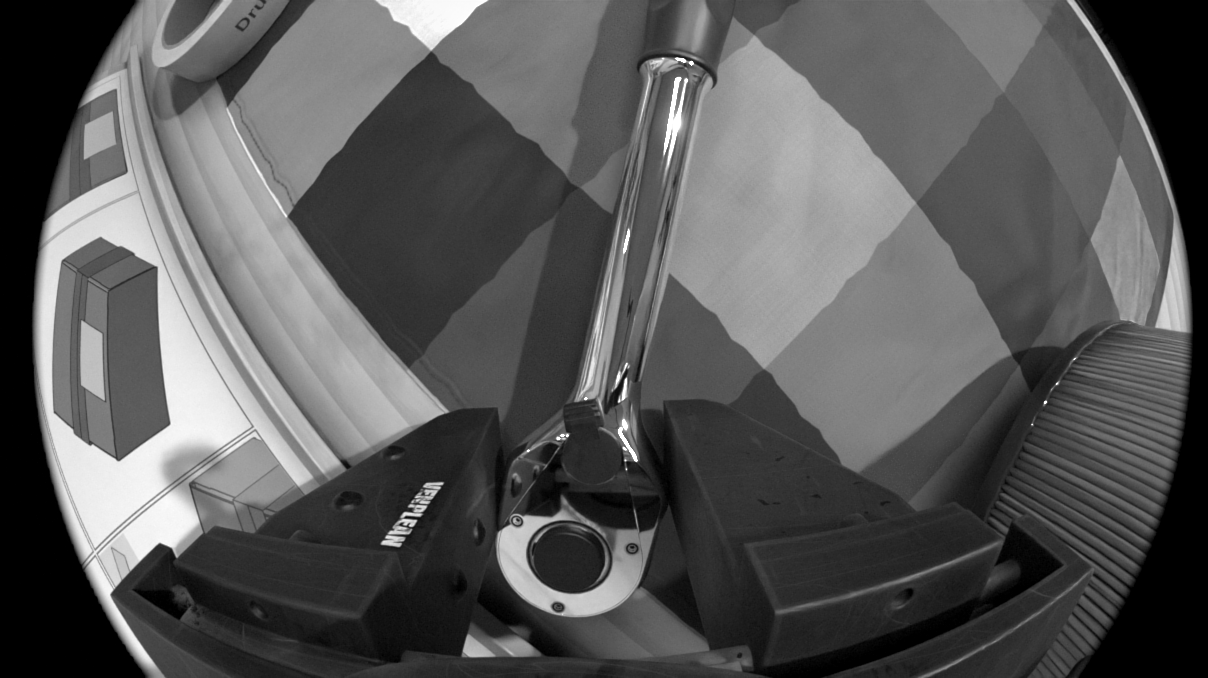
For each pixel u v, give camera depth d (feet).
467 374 0.460
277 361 0.478
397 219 0.454
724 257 0.438
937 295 0.425
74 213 0.299
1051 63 0.379
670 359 0.447
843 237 0.429
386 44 0.440
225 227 0.472
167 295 0.406
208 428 0.379
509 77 0.436
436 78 0.440
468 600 0.254
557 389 0.456
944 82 0.403
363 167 0.452
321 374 0.475
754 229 0.434
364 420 0.475
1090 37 0.354
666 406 0.392
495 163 0.444
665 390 0.450
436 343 0.460
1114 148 0.376
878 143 0.418
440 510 0.240
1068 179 0.395
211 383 0.407
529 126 0.439
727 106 0.426
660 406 0.451
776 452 0.298
